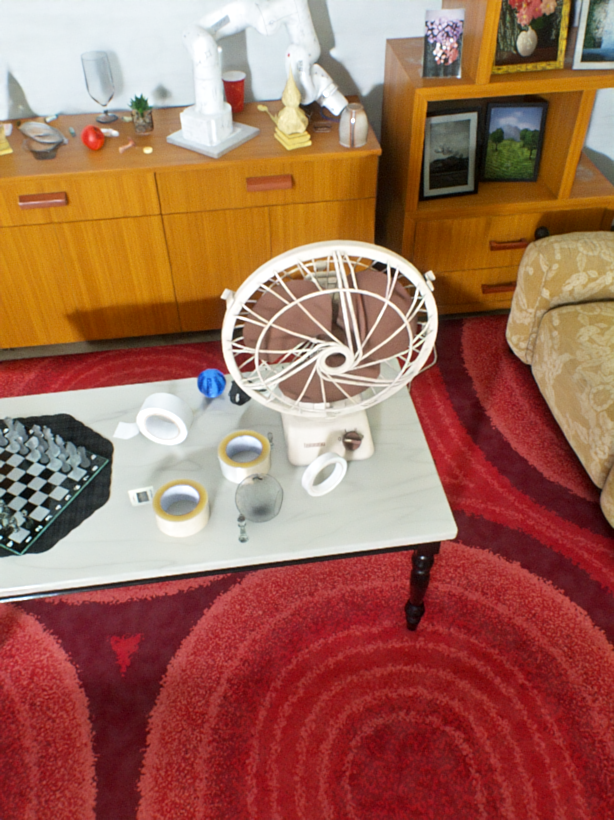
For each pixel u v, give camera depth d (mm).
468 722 1652
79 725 1668
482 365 2510
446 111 2280
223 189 2235
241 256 2406
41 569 1439
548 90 2139
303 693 1708
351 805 1535
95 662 1775
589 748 1605
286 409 1517
